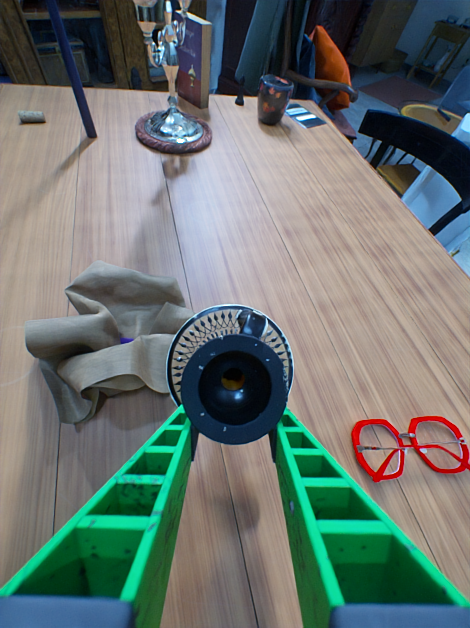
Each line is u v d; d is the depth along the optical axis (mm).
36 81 1250
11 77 1180
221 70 2349
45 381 284
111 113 610
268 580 225
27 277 349
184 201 477
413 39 3846
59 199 435
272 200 516
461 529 264
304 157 626
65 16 1200
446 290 449
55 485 239
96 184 468
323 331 369
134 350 233
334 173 605
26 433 257
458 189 799
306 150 646
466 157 785
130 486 61
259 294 388
